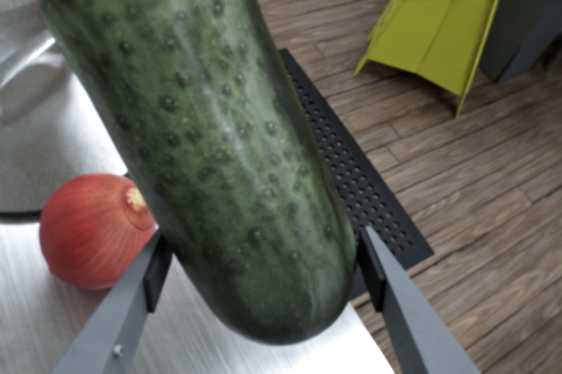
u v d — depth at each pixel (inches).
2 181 12.93
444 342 4.02
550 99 72.75
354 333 12.60
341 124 62.99
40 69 14.98
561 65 78.18
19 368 10.86
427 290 52.72
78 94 14.68
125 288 4.81
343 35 72.47
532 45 65.72
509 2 62.98
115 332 4.12
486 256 56.00
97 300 12.08
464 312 51.90
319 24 73.01
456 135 65.25
